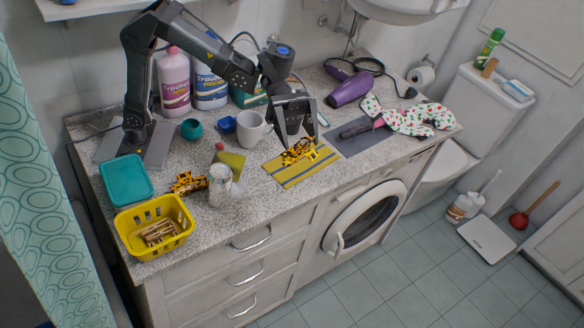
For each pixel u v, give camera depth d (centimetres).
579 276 199.1
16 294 142.7
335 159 128.2
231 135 128.5
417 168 167.2
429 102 153.8
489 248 223.5
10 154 54.0
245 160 121.7
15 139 52.6
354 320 185.3
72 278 77.6
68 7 86.6
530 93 188.2
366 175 127.7
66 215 66.8
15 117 50.2
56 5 86.4
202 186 110.2
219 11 124.9
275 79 91.6
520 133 207.5
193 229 94.3
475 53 213.7
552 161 223.1
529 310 203.2
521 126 205.9
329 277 198.4
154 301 106.1
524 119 203.4
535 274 219.1
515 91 188.6
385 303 193.6
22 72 103.6
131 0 92.9
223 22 128.5
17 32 96.6
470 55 216.4
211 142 125.0
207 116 133.0
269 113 90.2
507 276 215.3
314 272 186.0
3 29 94.5
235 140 127.3
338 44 169.2
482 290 207.0
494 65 193.5
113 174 100.5
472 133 210.8
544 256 212.1
